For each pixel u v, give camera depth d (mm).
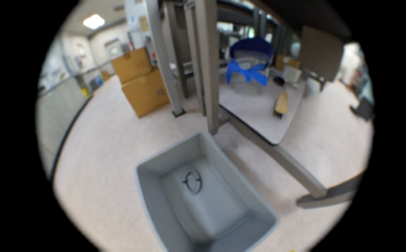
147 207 168
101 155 438
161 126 612
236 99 421
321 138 371
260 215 177
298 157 347
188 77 794
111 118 750
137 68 524
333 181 158
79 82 1167
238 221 217
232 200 284
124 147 497
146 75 567
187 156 386
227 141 493
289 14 337
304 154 346
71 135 598
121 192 291
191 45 352
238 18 876
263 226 125
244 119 330
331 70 394
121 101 992
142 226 192
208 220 234
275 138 257
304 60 638
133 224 188
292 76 533
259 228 127
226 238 157
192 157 412
